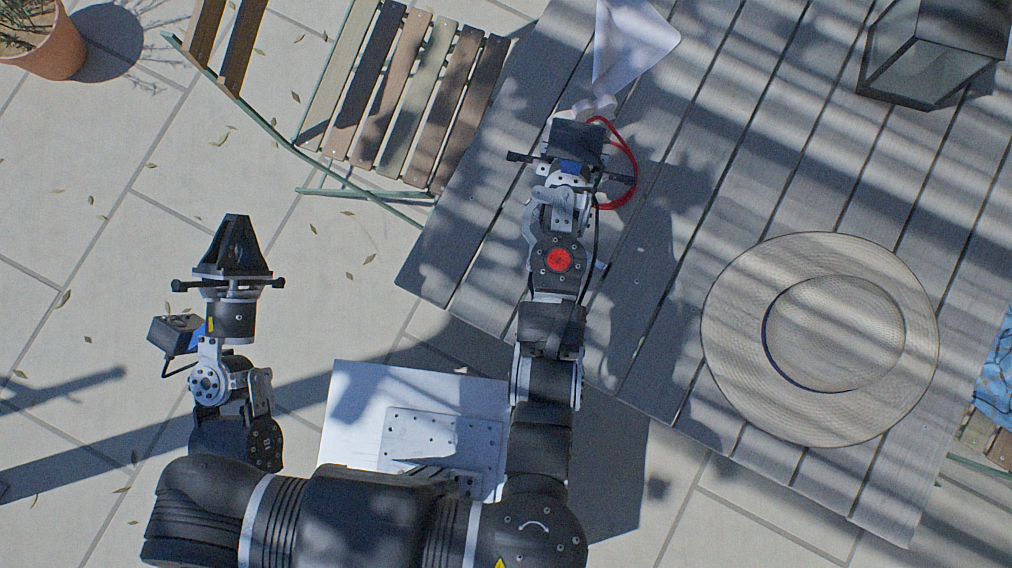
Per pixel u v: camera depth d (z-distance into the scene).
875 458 1.164
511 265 1.204
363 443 1.420
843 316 1.093
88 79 2.041
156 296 1.944
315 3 2.080
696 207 1.222
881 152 1.238
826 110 1.250
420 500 0.666
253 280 0.917
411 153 2.010
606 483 1.870
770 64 1.263
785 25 1.275
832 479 1.151
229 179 1.997
